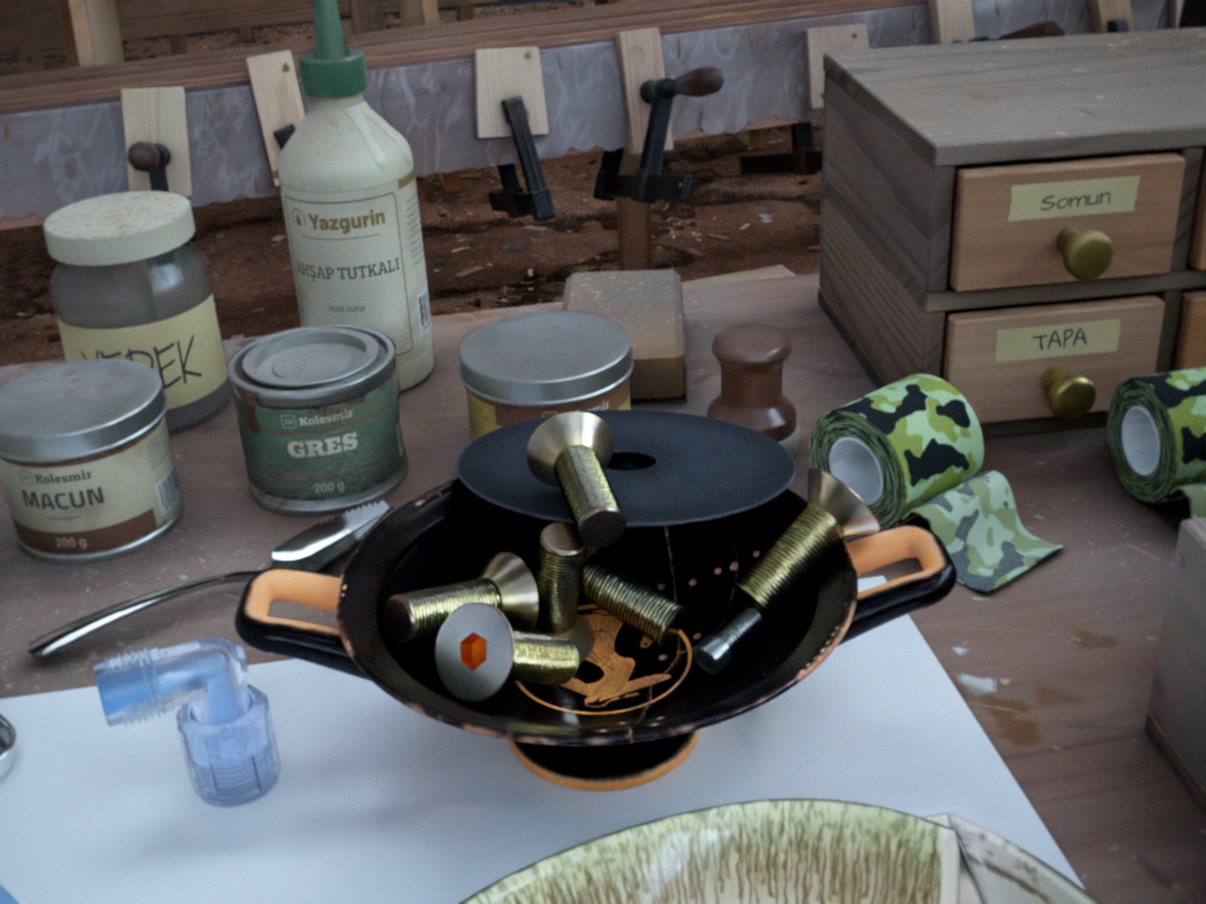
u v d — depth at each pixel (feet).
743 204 10.889
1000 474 1.972
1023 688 1.676
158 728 1.685
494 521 1.724
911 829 1.181
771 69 5.979
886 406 1.939
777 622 1.545
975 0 6.205
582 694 1.555
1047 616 1.800
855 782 1.546
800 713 1.654
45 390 2.058
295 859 1.483
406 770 1.600
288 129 5.403
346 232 2.303
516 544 1.719
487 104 5.628
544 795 1.553
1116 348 2.148
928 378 2.007
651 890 1.184
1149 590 1.838
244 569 1.993
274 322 9.282
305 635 1.490
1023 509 2.031
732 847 1.200
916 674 1.707
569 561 1.527
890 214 2.220
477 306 9.282
